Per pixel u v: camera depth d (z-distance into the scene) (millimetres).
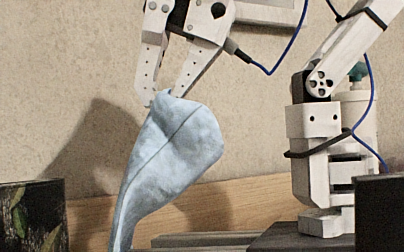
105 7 768
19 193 556
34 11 704
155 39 572
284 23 965
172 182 572
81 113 745
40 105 709
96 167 759
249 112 942
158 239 700
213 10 590
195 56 577
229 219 889
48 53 716
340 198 622
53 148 720
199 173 577
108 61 770
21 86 694
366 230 297
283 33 995
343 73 601
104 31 767
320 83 604
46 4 714
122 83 784
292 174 640
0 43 678
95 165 758
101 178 764
